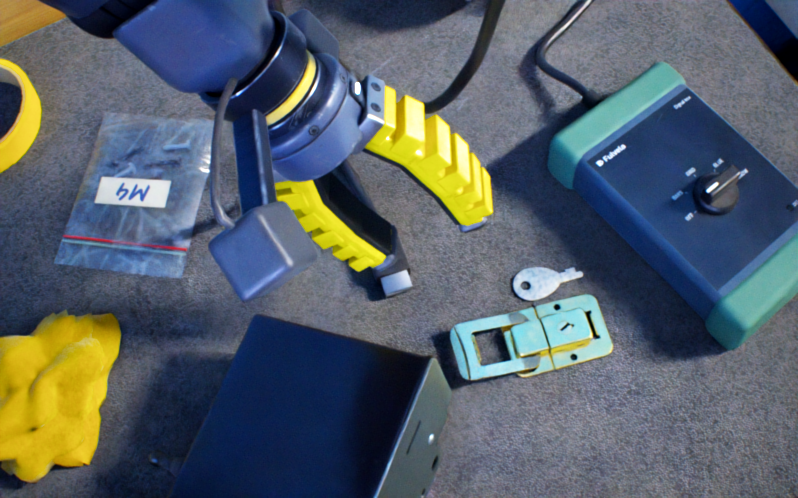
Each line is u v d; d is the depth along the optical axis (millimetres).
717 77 601
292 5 647
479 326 523
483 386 517
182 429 515
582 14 630
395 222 566
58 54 643
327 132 382
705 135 541
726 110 589
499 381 518
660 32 620
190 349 537
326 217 436
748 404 502
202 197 582
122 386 529
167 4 331
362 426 446
